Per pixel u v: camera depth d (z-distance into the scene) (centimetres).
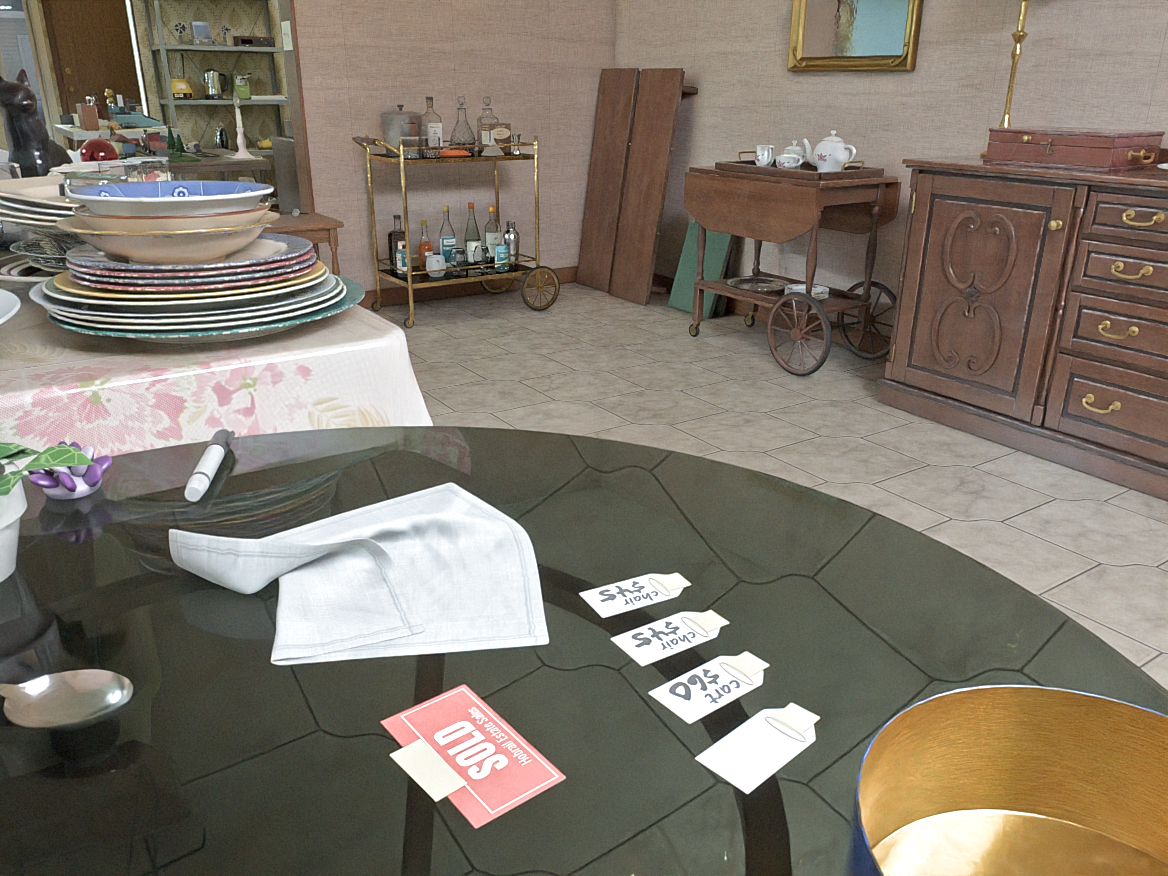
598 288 486.7
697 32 424.4
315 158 409.1
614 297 471.6
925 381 300.2
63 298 96.2
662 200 439.5
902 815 43.4
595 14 465.0
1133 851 42.6
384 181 430.0
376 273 433.1
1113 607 193.7
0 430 85.2
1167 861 41.9
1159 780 41.2
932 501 242.6
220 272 96.9
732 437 285.5
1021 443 275.4
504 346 382.3
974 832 43.6
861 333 377.5
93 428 89.4
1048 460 269.3
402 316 430.0
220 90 705.7
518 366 355.4
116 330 96.9
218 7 704.3
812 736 50.0
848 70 354.7
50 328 107.6
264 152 717.0
